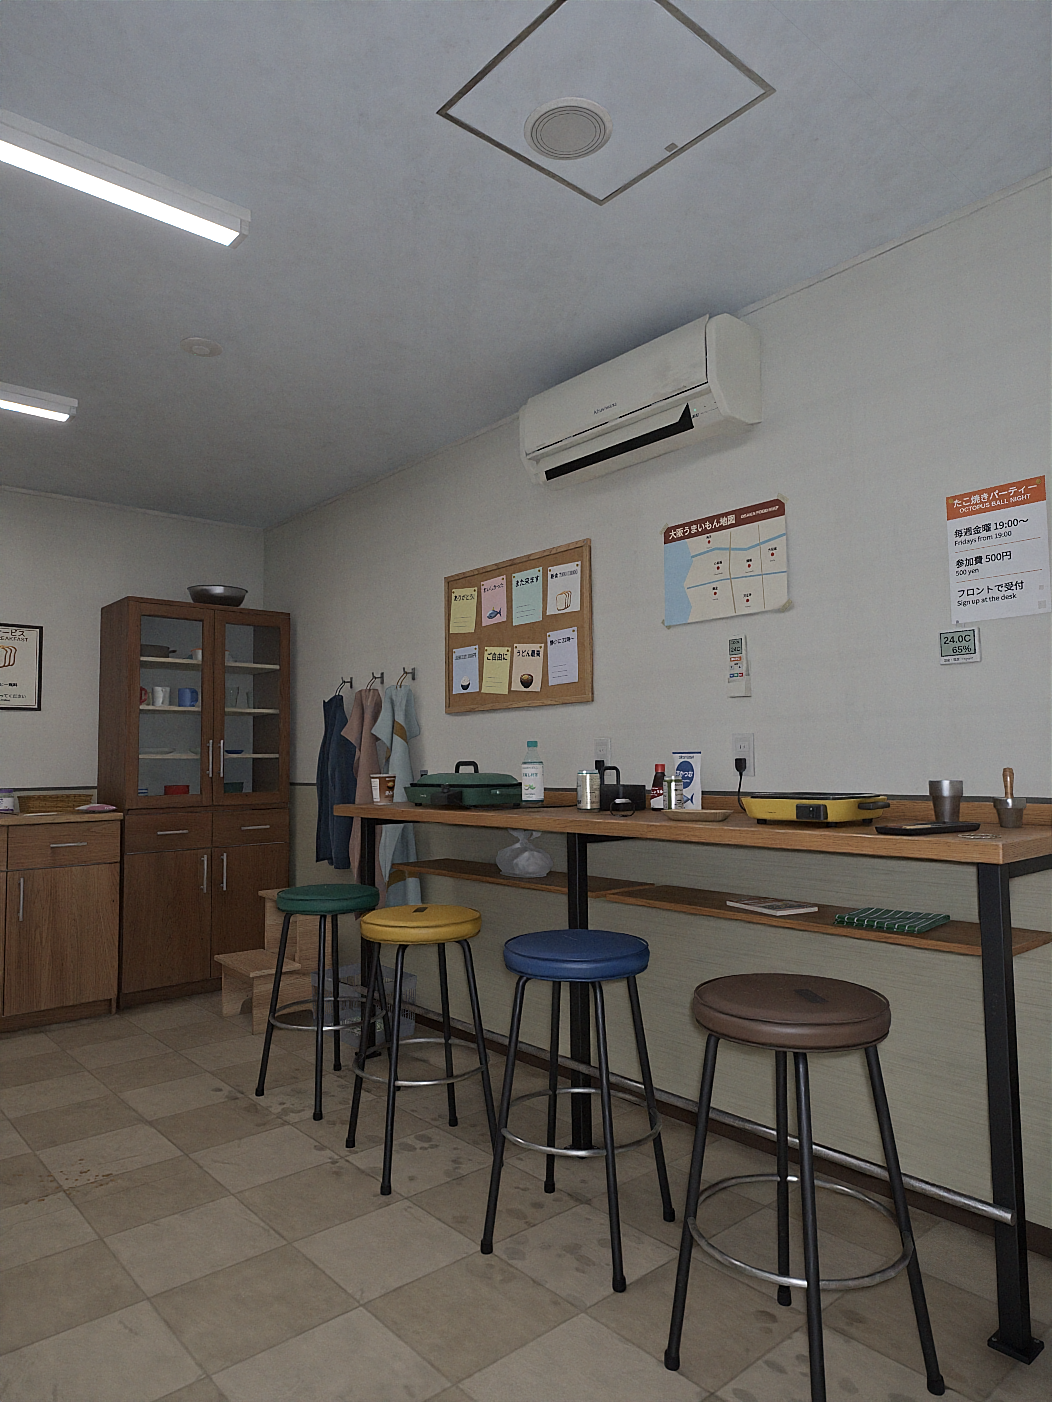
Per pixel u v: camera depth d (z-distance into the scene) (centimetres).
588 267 233.1
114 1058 324.7
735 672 250.5
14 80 167.2
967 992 203.0
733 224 215.1
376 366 289.7
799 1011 144.5
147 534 448.0
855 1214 207.4
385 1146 221.7
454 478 358.0
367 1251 194.2
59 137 180.6
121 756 398.8
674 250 225.8
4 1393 151.5
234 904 422.5
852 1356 158.2
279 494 425.7
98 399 313.0
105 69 164.9
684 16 154.3
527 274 236.1
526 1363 157.4
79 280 236.3
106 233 215.6
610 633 290.5
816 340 237.8
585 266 232.6
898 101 175.4
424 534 372.5
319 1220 207.7
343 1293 178.9
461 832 346.4
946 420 211.1
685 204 207.1
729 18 155.2
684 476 269.8
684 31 157.7
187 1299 177.6
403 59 163.4
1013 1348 157.9
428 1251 193.9
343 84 169.2
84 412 324.3
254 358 282.9
